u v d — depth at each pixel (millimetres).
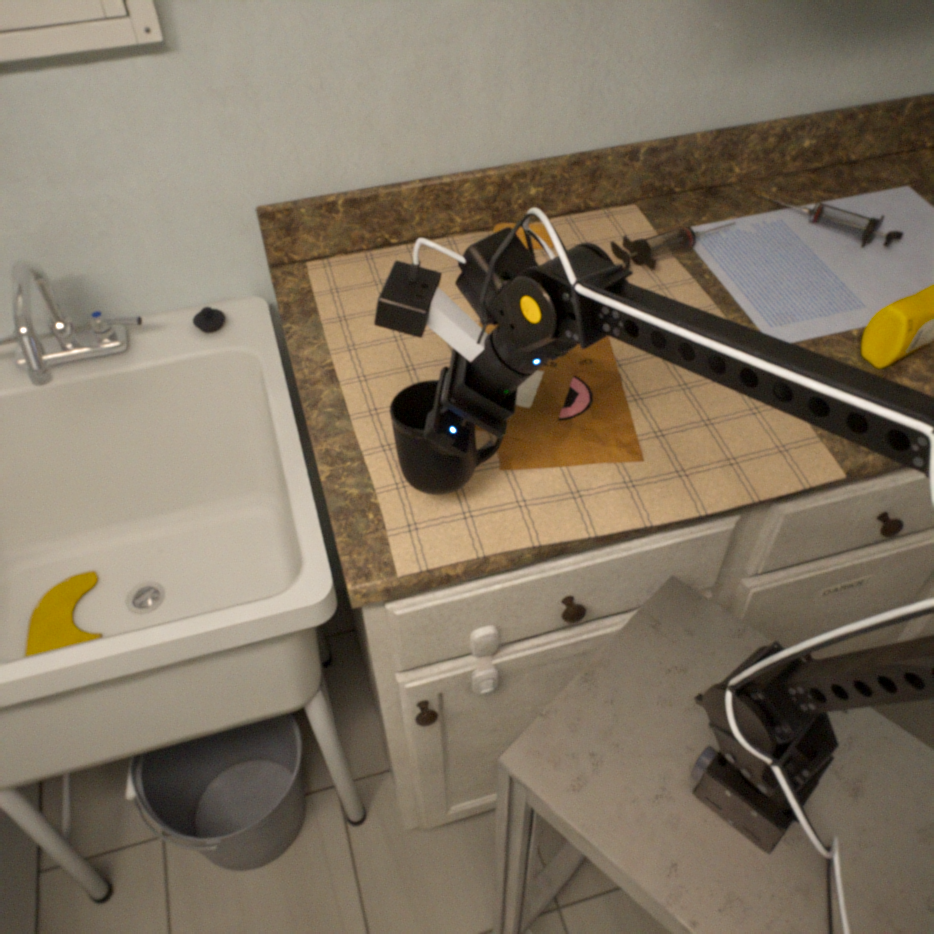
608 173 1396
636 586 1125
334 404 1142
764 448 1075
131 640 973
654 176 1426
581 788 907
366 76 1193
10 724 1055
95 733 1134
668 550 1083
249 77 1149
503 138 1320
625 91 1322
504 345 807
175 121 1163
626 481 1042
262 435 1415
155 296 1342
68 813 1496
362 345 1215
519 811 978
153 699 1109
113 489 1418
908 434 525
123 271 1297
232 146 1209
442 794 1440
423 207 1343
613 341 1212
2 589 1408
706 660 1003
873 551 1267
